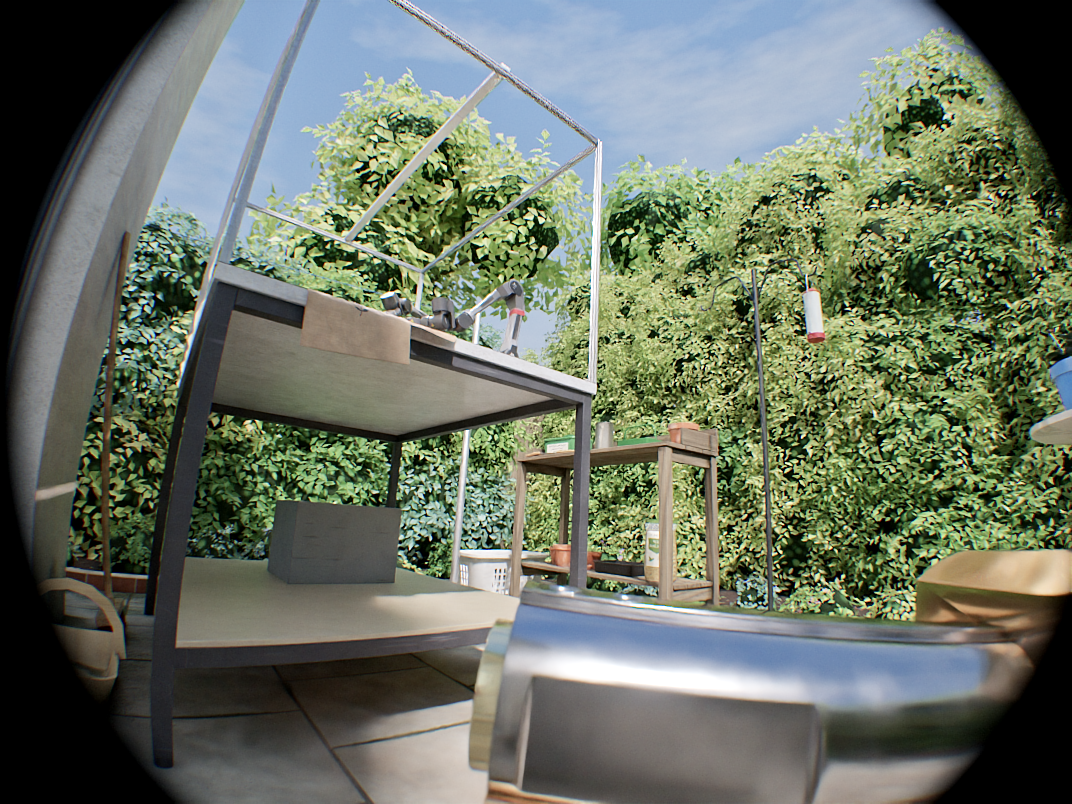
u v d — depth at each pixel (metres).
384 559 1.669
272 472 3.234
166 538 0.731
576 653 0.319
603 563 2.357
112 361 1.348
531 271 8.527
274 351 1.235
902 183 3.335
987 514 2.207
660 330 4.570
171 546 0.734
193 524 2.780
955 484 2.381
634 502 4.050
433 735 0.976
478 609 1.287
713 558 2.181
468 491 4.227
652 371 4.417
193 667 0.721
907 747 0.271
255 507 3.097
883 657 0.318
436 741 0.949
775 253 4.032
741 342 4.015
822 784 0.269
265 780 0.704
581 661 0.314
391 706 1.116
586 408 1.478
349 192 7.702
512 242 7.692
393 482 2.410
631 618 0.356
